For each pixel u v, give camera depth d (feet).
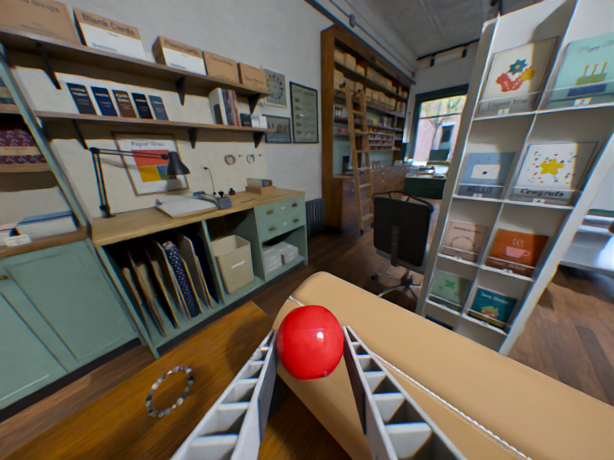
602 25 1.390
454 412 0.380
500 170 1.942
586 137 1.575
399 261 4.694
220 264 4.959
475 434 0.353
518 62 1.672
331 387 0.501
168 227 3.625
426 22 10.672
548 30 1.542
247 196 5.792
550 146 1.697
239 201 5.194
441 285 2.678
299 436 0.790
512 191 1.915
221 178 6.082
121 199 4.484
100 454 0.760
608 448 0.308
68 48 3.109
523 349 4.070
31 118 3.071
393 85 12.778
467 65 14.035
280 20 6.423
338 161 10.592
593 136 1.553
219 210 4.396
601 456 0.303
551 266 1.938
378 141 12.266
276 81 6.800
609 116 1.480
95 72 3.784
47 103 3.468
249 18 5.709
